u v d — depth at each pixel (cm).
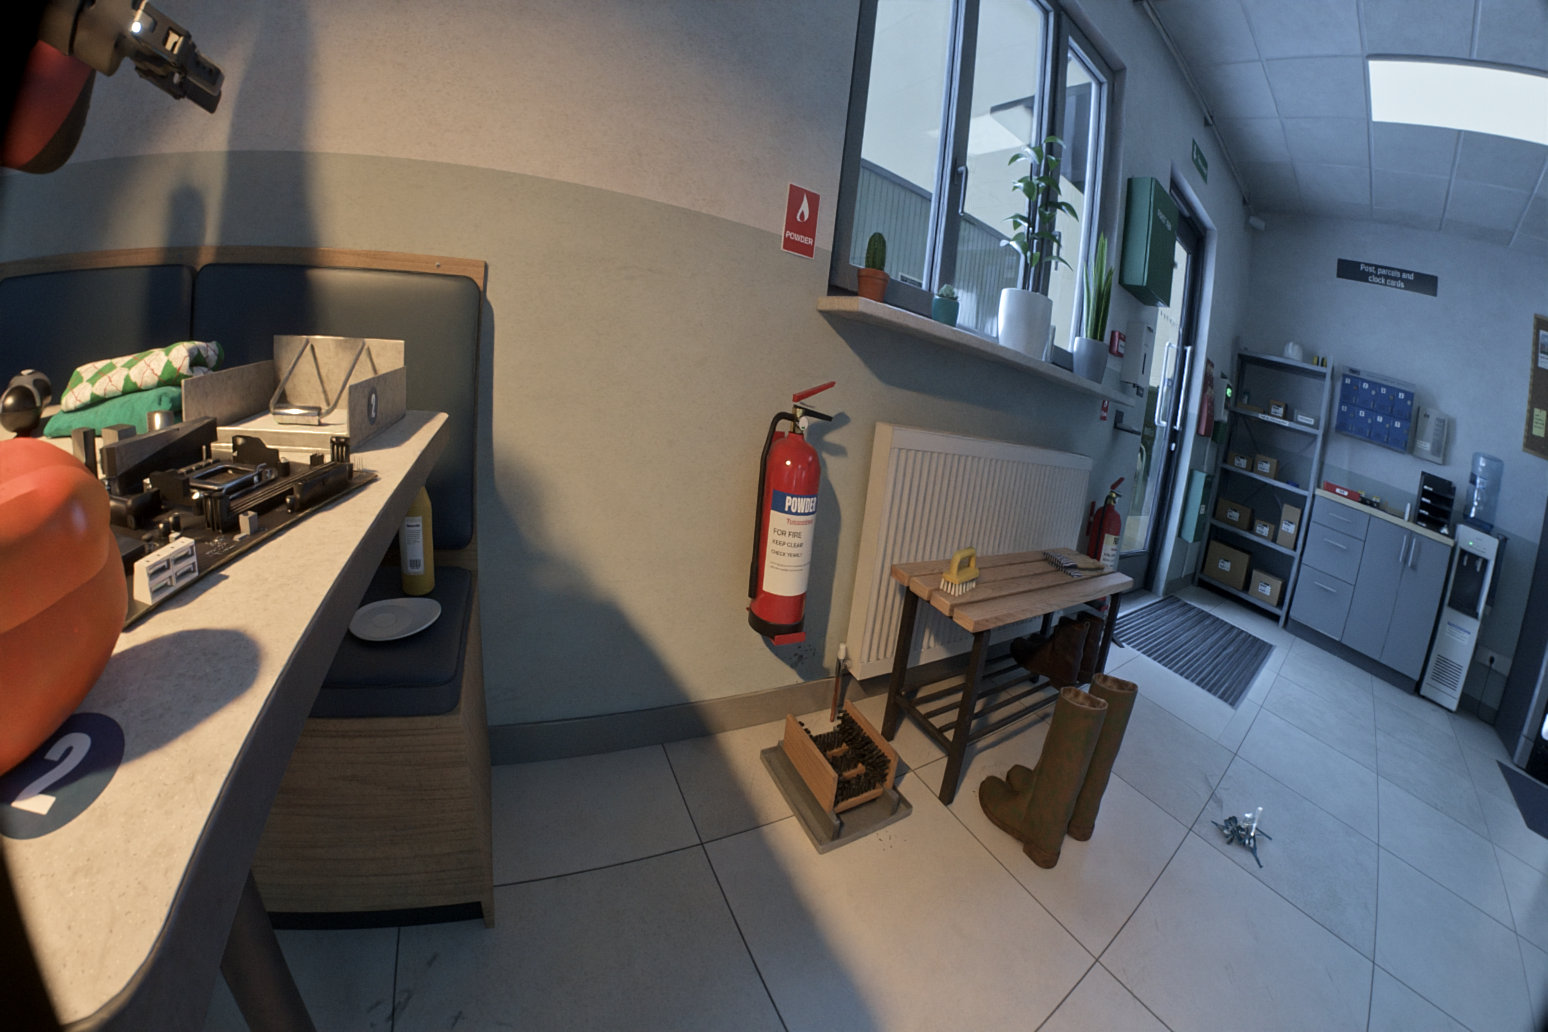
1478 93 93.2
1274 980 72.5
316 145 66.3
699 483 125.5
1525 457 146.4
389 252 78.5
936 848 114.9
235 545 18.2
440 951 66.3
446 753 64.3
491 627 104.6
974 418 173.3
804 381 135.3
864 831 115.2
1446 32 88.4
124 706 8.0
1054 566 165.1
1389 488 247.2
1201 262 291.9
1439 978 52.6
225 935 7.1
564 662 115.5
